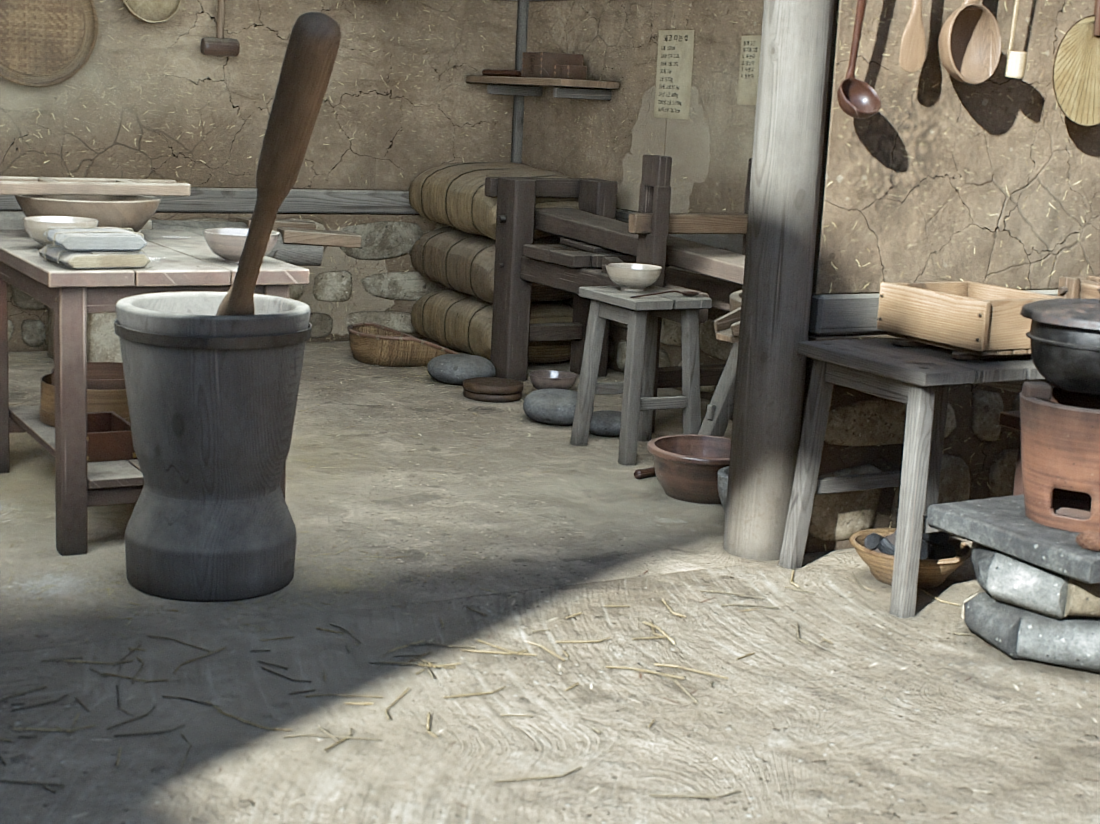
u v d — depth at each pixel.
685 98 5.610
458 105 6.491
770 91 3.474
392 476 4.244
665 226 4.843
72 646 2.878
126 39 5.806
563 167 6.351
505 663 2.903
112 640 2.919
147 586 3.171
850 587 3.469
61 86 5.727
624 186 5.977
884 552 3.479
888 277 3.692
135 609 3.091
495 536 3.723
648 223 4.846
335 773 2.405
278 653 2.896
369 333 6.142
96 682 2.715
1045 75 3.812
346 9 6.187
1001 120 3.771
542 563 3.528
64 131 5.761
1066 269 3.966
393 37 6.301
